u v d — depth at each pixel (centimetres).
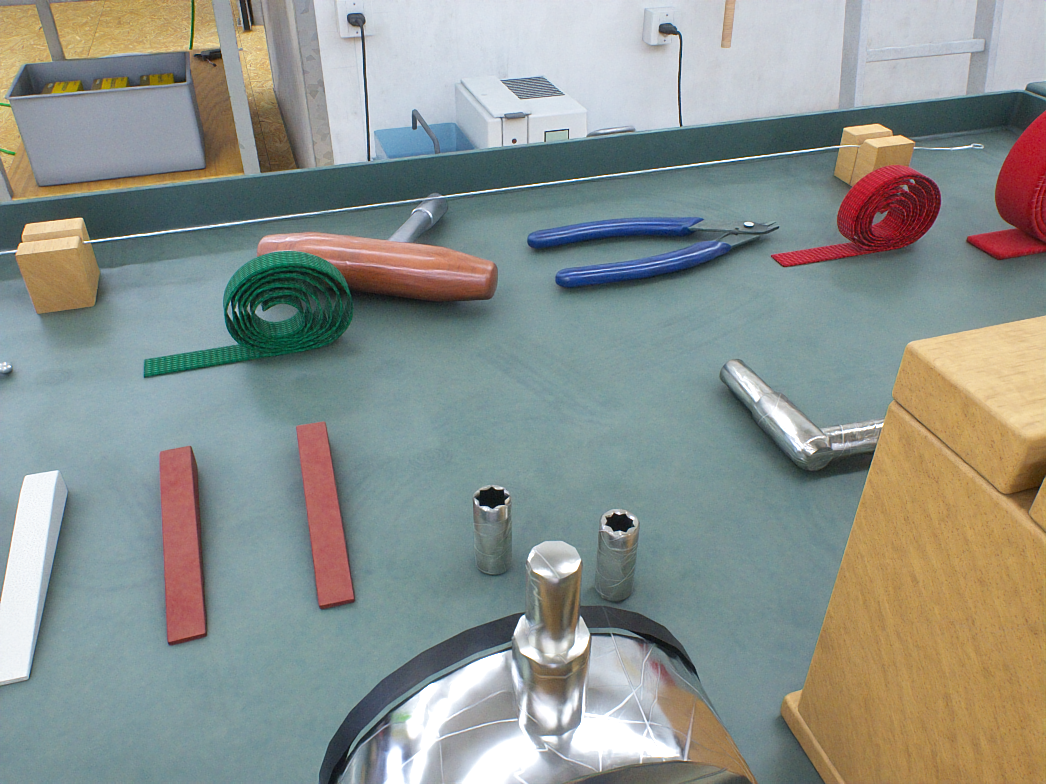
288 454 29.9
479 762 10.1
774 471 29.2
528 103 187.9
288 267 33.1
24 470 29.2
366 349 35.3
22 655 22.8
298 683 22.4
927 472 14.9
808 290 39.4
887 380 33.5
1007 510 13.3
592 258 42.0
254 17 441.1
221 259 41.8
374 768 10.9
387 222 45.3
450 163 46.8
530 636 9.5
